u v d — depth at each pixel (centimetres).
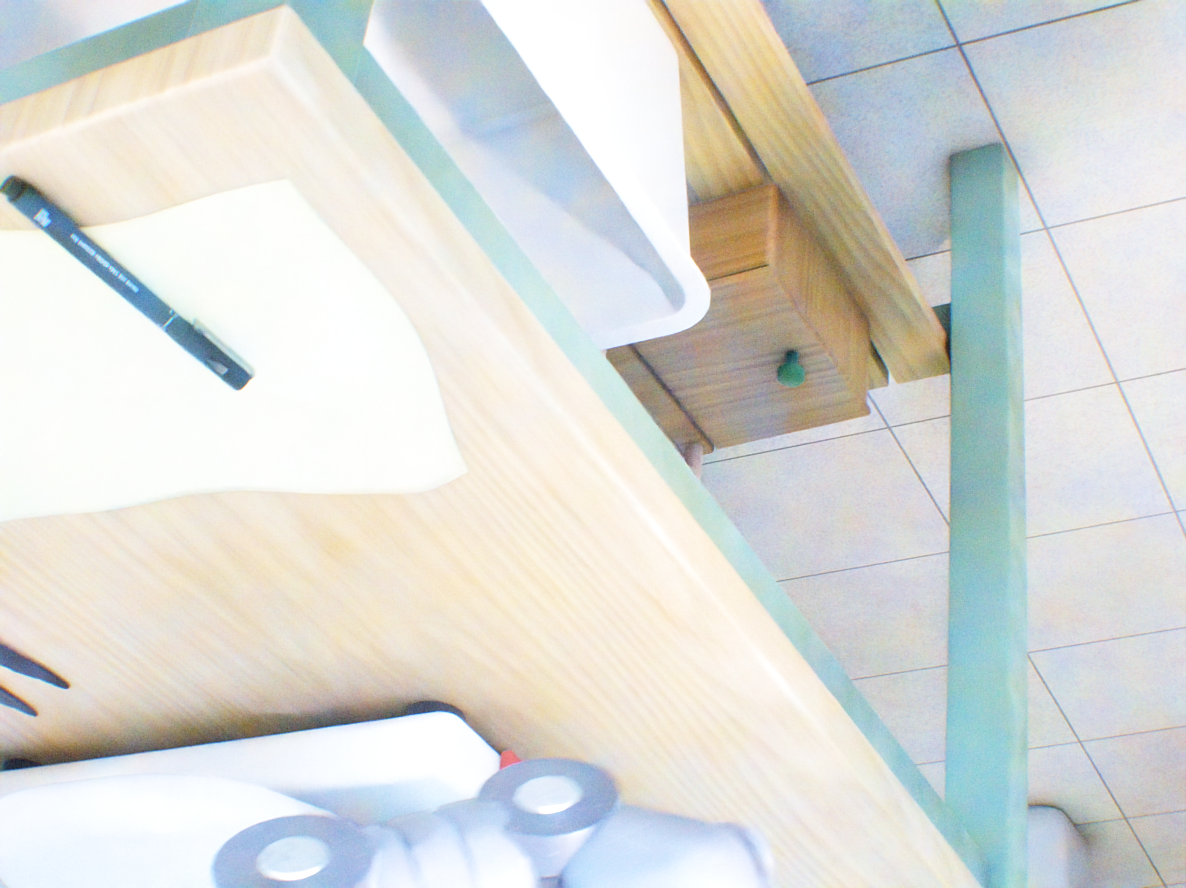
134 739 117.6
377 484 92.6
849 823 116.6
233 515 96.4
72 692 113.6
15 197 77.6
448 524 95.1
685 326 139.5
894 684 265.3
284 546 98.2
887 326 171.9
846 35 174.8
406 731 106.9
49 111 76.7
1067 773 281.1
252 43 72.6
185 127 74.8
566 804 27.8
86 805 94.4
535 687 107.0
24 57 132.3
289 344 85.0
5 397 90.3
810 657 119.4
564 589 98.7
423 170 88.2
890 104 180.9
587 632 101.8
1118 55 172.8
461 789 106.8
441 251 80.1
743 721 107.7
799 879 123.7
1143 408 212.6
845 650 259.5
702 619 99.6
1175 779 279.7
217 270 81.4
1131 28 170.1
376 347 84.5
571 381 88.4
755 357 161.9
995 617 155.9
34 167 77.4
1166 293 197.4
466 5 146.5
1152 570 237.4
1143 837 295.5
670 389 166.5
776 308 156.7
